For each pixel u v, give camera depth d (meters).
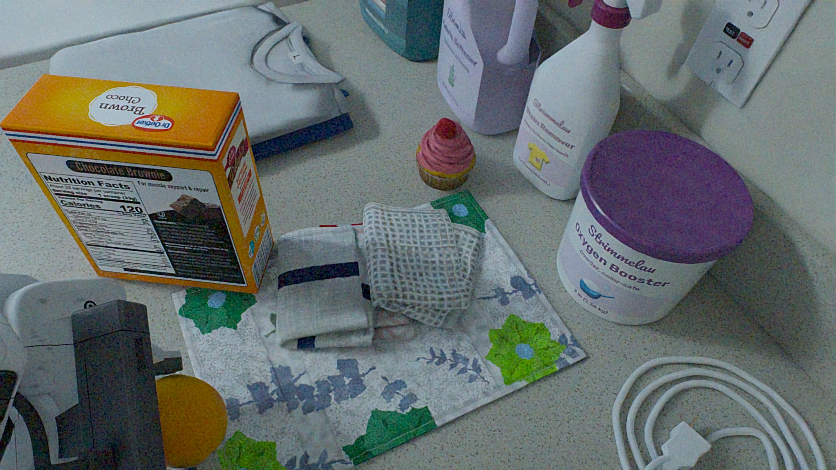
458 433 0.465
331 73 0.689
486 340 0.514
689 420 0.483
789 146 0.479
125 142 0.394
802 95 0.455
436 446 0.458
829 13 0.417
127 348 0.304
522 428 0.471
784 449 0.467
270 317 0.515
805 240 0.481
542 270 0.568
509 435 0.467
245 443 0.447
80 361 0.304
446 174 0.600
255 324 0.509
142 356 0.314
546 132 0.576
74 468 0.260
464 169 0.604
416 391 0.481
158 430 0.311
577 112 0.534
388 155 0.653
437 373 0.492
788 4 0.436
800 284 0.490
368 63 0.754
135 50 0.684
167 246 0.483
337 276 0.522
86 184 0.432
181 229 0.463
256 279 0.518
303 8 0.823
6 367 0.263
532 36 0.647
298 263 0.532
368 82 0.730
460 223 0.594
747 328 0.542
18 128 0.394
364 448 0.450
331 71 0.692
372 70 0.745
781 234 0.490
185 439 0.396
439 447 0.457
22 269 0.533
